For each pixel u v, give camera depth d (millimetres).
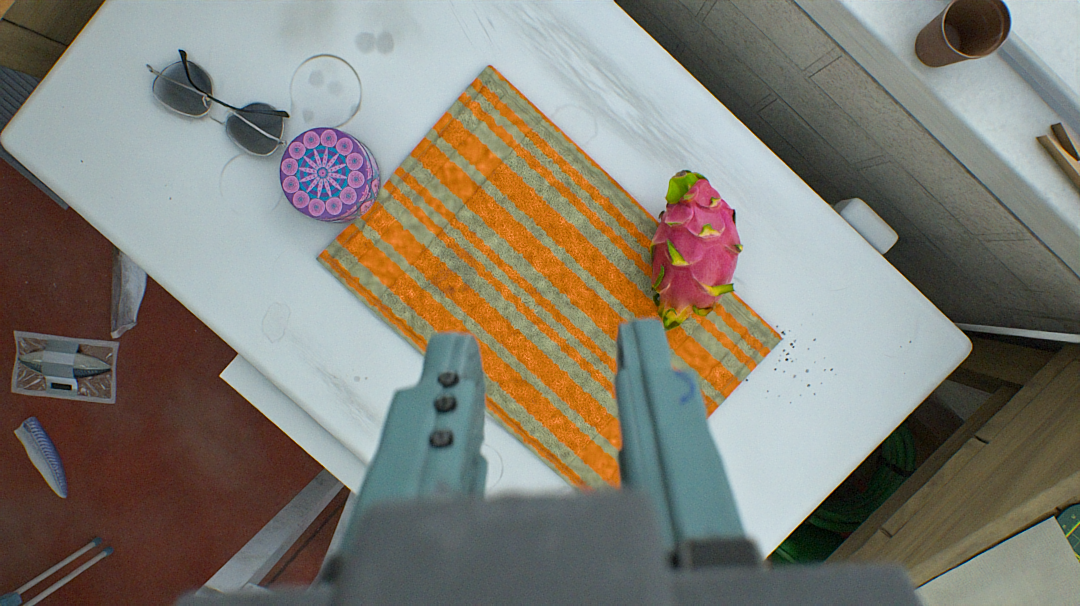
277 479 1499
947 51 439
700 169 579
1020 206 511
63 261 1458
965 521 544
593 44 570
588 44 570
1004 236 562
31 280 1464
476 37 571
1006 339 734
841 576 78
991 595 597
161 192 590
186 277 598
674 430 117
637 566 57
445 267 587
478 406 156
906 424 1214
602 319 589
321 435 628
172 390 1483
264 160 585
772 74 636
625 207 578
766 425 601
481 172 578
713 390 593
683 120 575
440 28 571
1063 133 471
